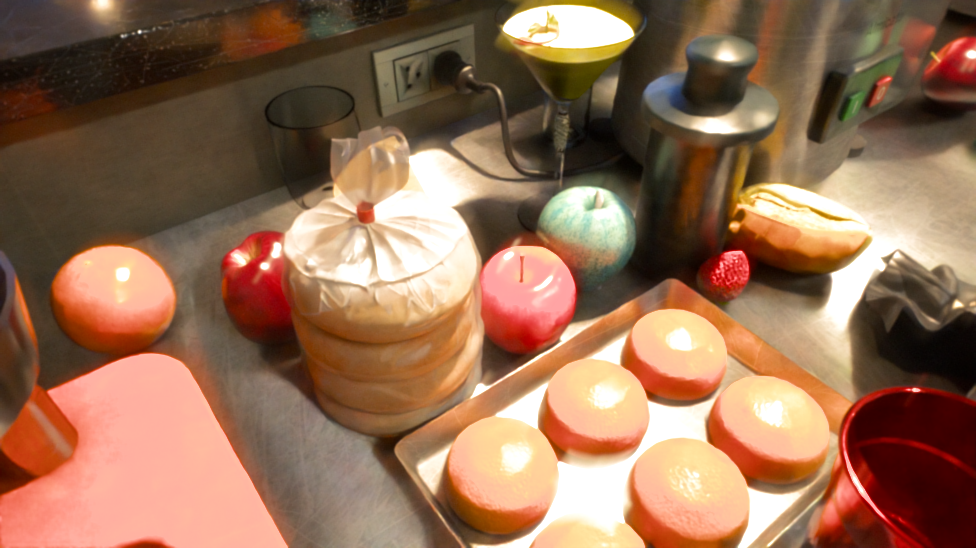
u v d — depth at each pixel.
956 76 0.709
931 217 0.608
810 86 0.543
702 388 0.447
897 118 0.742
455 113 0.742
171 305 0.483
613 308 0.525
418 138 0.722
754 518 0.393
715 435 0.423
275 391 0.467
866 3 0.508
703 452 0.384
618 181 0.657
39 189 0.524
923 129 0.723
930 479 0.326
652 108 0.456
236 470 0.383
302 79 0.608
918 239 0.585
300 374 0.478
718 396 0.442
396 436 0.438
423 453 0.421
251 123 0.601
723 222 0.501
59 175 0.527
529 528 0.389
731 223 0.553
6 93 0.421
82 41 0.432
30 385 0.219
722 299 0.508
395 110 0.680
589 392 0.416
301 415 0.452
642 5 0.591
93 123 0.521
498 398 0.445
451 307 0.370
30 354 0.220
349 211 0.383
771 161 0.587
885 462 0.332
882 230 0.595
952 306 0.511
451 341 0.393
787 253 0.523
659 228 0.510
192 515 0.363
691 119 0.441
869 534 0.272
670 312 0.470
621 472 0.416
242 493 0.372
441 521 0.394
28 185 0.518
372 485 0.412
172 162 0.577
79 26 0.451
